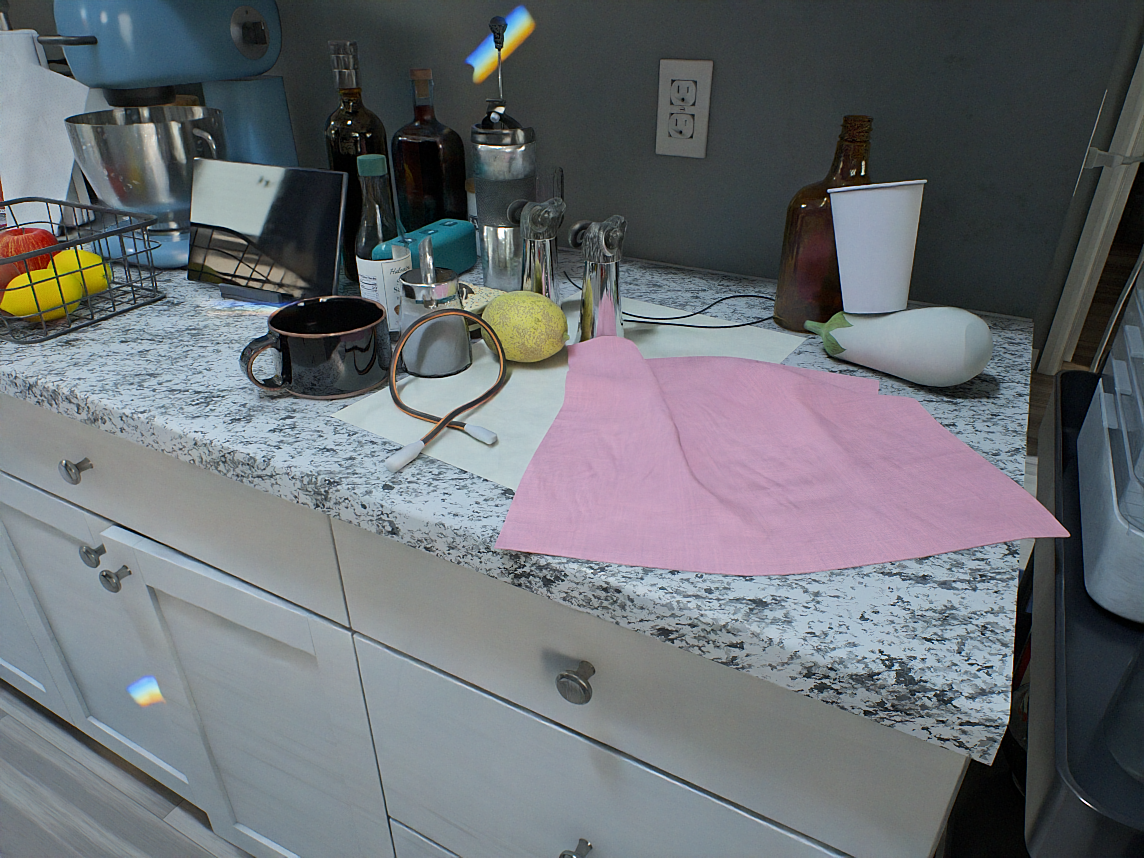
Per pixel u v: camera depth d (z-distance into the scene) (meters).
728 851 0.622
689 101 0.968
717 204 1.016
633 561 0.517
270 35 1.150
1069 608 0.642
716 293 0.983
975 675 0.431
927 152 0.872
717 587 0.496
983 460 0.627
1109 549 0.612
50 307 0.875
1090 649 0.601
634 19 0.964
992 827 0.843
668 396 0.728
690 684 0.559
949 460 0.627
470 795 0.787
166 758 1.228
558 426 0.679
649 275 1.047
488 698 0.694
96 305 0.956
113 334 0.874
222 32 1.078
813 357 0.809
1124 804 0.487
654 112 1.003
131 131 0.992
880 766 0.505
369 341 0.720
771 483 0.599
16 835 1.313
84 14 0.948
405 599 0.689
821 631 0.462
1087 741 0.528
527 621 0.618
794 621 0.469
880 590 0.493
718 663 0.536
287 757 0.973
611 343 0.793
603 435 0.665
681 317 0.905
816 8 0.863
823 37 0.872
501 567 0.550
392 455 0.618
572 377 0.721
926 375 0.718
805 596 0.488
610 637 0.578
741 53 0.921
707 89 0.953
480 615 0.645
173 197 1.055
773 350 0.824
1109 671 0.582
